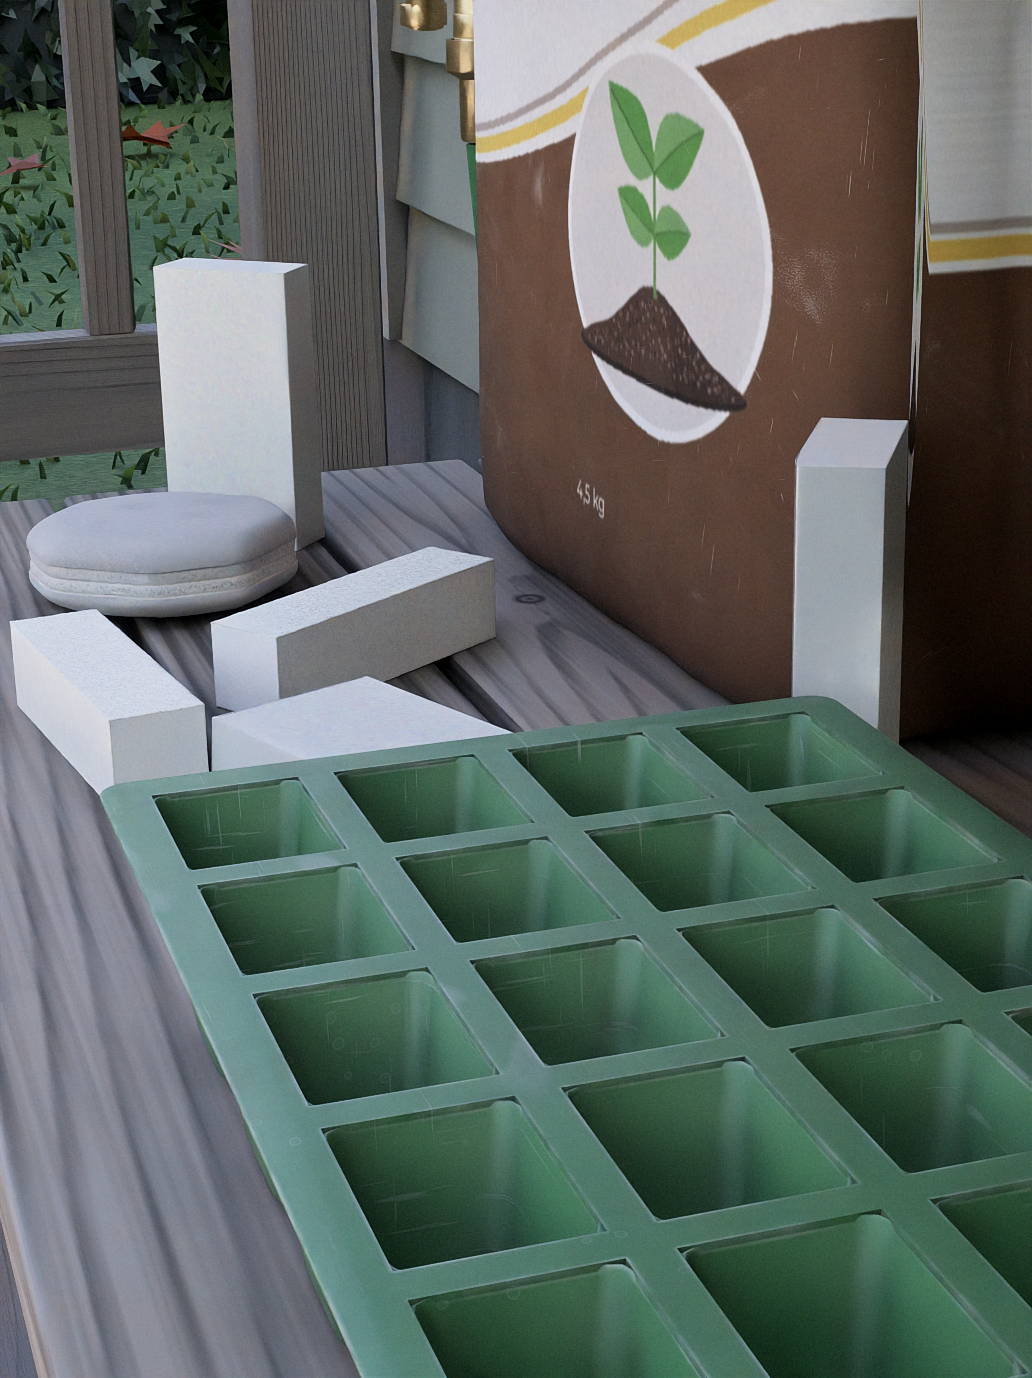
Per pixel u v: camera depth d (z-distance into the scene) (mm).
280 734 613
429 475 951
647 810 479
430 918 433
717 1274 332
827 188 601
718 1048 384
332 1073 413
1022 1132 374
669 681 710
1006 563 634
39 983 528
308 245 1857
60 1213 438
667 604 705
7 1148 461
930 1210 337
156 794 493
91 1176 450
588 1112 375
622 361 714
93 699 628
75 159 1819
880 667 567
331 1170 351
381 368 1903
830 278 607
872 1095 390
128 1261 423
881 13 583
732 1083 381
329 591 715
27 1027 508
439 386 1946
